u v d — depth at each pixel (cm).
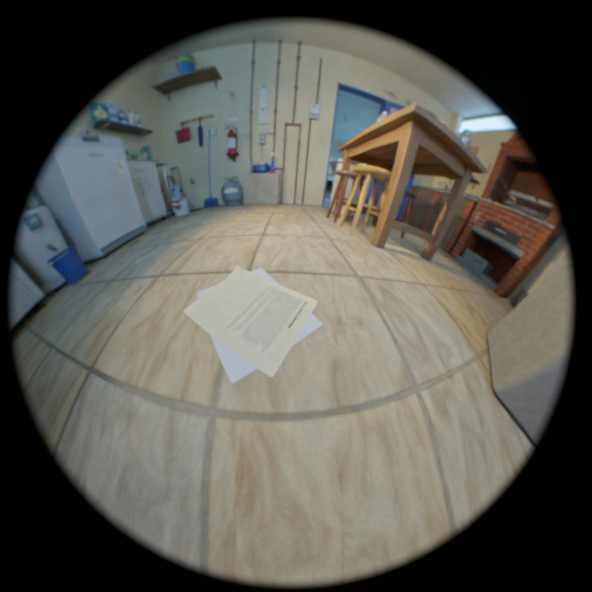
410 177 142.0
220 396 17.8
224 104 80.5
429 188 128.6
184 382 18.1
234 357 22.8
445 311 36.2
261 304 32.4
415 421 14.6
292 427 15.7
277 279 40.2
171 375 18.4
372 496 7.6
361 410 17.5
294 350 24.9
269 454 12.7
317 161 157.2
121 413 10.8
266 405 17.8
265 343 25.4
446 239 127.0
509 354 12.6
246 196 164.9
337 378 21.3
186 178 151.7
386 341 26.9
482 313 38.0
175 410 14.6
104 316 23.4
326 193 403.0
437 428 12.6
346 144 72.5
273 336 26.6
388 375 21.3
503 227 46.8
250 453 12.5
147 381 16.3
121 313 25.5
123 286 34.1
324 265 48.6
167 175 135.7
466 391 15.9
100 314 23.5
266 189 160.5
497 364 15.3
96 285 33.4
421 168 59.0
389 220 59.7
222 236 67.9
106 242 53.2
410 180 145.5
